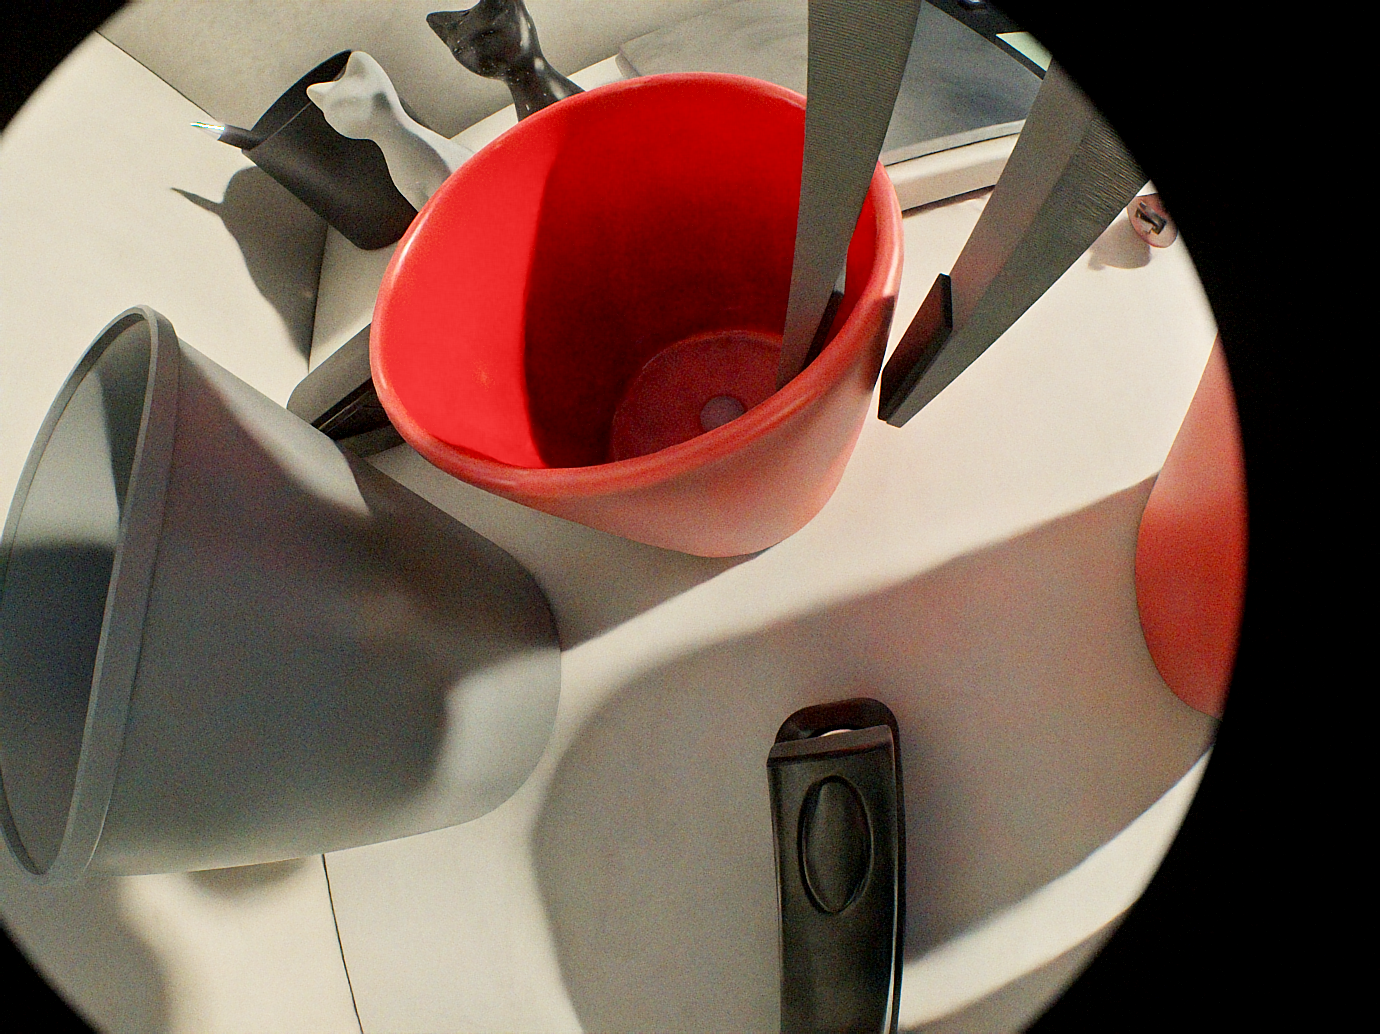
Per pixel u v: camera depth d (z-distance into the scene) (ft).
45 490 0.422
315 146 0.765
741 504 0.333
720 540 0.427
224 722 0.256
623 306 0.579
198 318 0.791
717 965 0.441
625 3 0.840
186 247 0.788
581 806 0.554
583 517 0.338
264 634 0.279
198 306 0.795
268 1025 0.474
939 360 0.248
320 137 0.755
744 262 0.506
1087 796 0.332
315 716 0.311
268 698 0.281
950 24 0.501
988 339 0.215
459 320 0.466
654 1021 0.442
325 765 0.325
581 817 0.550
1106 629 0.366
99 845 0.208
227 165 0.913
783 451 0.276
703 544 0.438
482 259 0.472
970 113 0.463
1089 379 0.421
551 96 0.619
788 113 0.312
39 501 0.419
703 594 0.565
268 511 0.298
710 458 0.259
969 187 0.509
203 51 0.729
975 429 0.477
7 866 0.312
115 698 0.196
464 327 0.470
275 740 0.287
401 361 0.398
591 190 0.469
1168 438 0.361
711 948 0.450
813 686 0.491
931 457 0.494
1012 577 0.428
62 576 0.451
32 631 0.412
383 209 0.919
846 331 0.244
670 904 0.483
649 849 0.510
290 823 0.320
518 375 0.523
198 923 0.481
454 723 0.432
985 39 0.468
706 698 0.533
